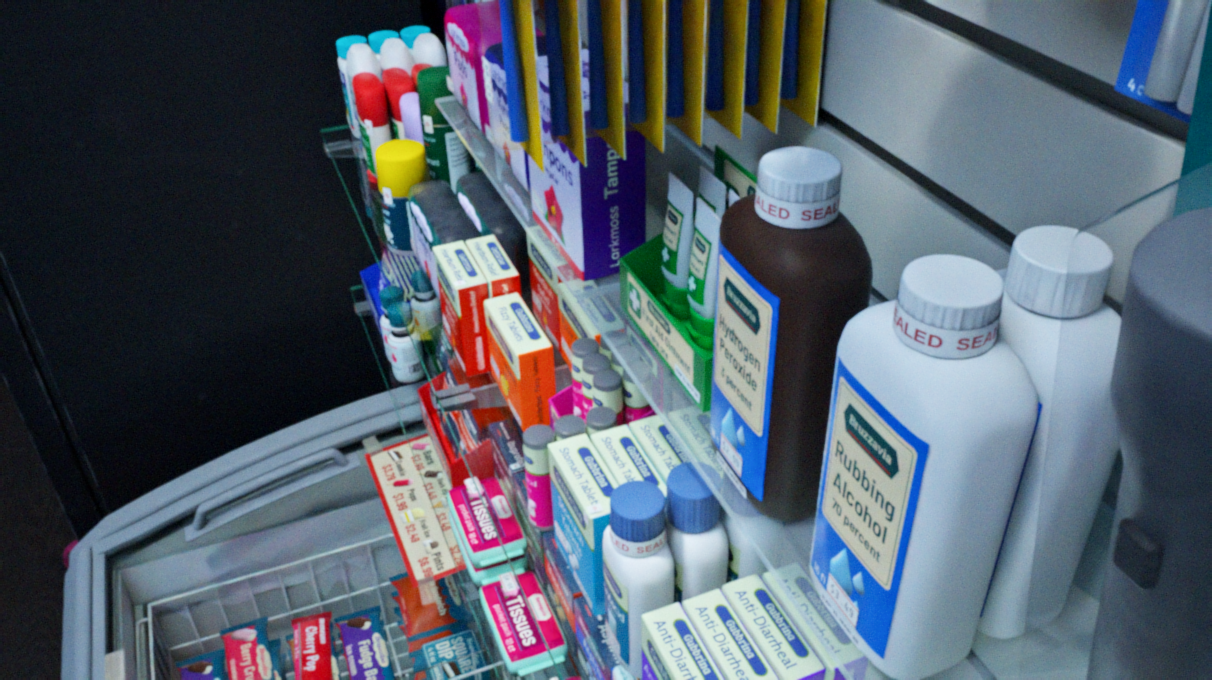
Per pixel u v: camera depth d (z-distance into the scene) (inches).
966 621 14.99
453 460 42.24
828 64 20.73
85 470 60.18
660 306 21.90
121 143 50.61
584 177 23.64
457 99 34.34
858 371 13.92
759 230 15.99
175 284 55.68
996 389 12.67
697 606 20.42
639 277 24.07
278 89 52.21
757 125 24.11
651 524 20.44
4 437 110.72
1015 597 15.42
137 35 48.25
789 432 17.02
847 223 15.95
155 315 56.19
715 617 20.18
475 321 31.09
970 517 13.47
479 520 36.86
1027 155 16.11
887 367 13.33
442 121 37.56
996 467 13.06
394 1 52.10
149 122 50.60
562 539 25.36
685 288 23.21
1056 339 13.31
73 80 48.21
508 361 29.41
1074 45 14.69
